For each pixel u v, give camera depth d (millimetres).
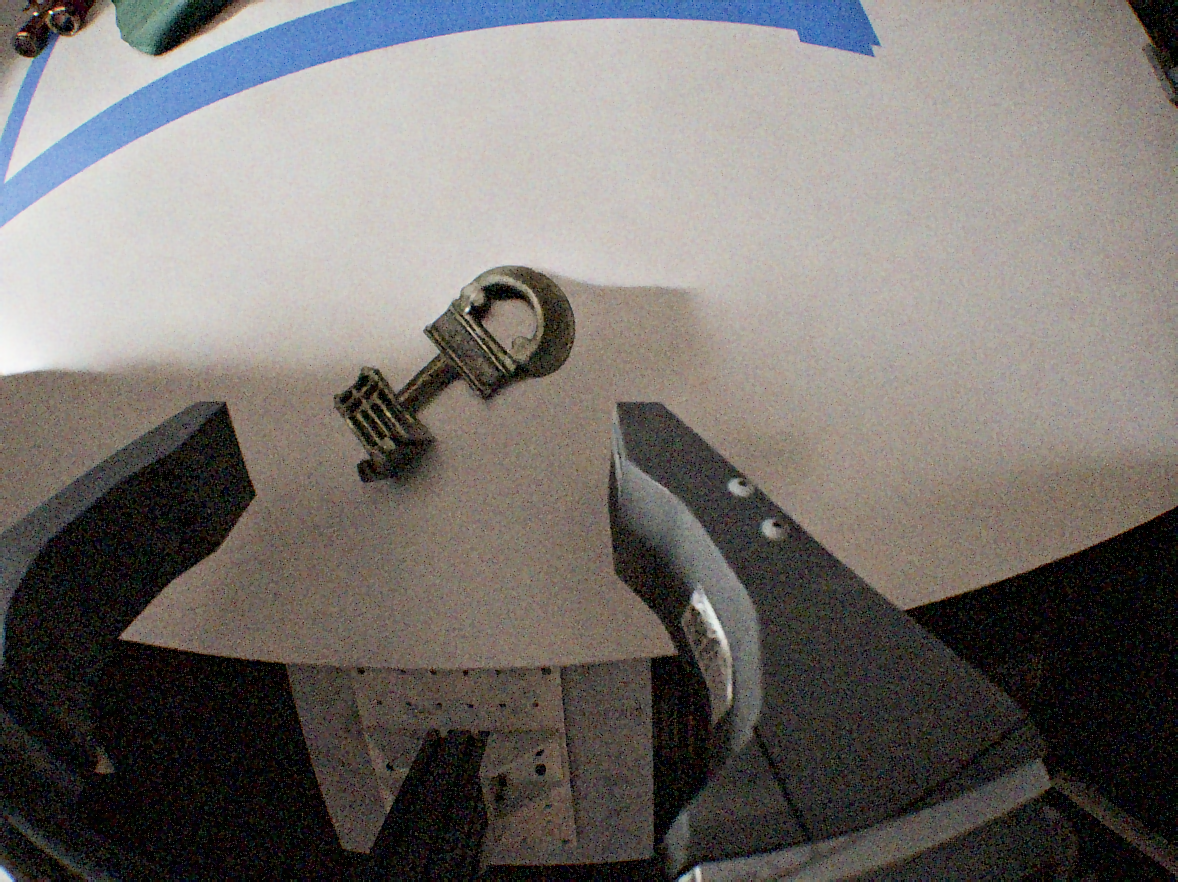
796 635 50
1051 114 146
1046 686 919
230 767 900
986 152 145
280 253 143
